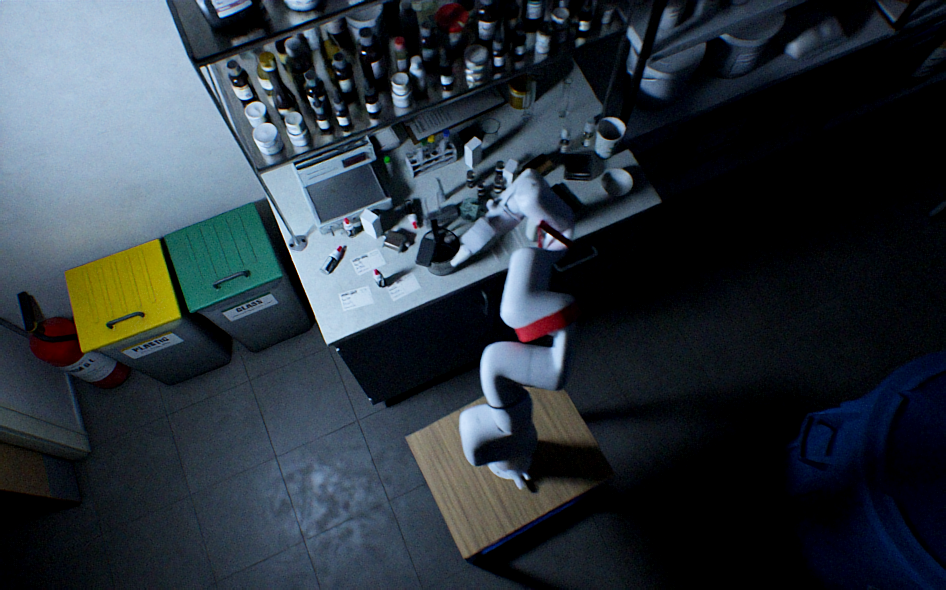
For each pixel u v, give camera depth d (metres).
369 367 2.199
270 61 1.478
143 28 1.686
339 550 2.524
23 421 2.304
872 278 2.859
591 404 2.694
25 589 2.503
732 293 2.847
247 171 2.302
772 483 2.450
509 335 2.553
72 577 2.513
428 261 1.811
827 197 2.994
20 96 1.712
